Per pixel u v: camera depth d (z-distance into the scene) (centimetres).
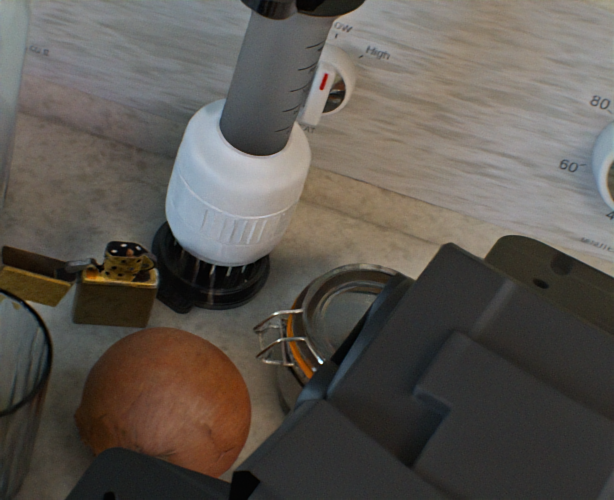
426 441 16.4
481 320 17.4
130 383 56.9
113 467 28.7
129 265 63.1
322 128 72.4
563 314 17.6
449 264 17.9
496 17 67.8
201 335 67.8
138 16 70.0
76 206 70.8
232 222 63.4
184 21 69.8
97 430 57.9
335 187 74.5
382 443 16.3
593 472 16.0
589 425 16.4
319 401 16.1
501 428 16.3
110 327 66.7
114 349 58.9
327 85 67.5
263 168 62.0
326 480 15.6
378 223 75.5
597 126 70.5
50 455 61.7
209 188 62.3
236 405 58.3
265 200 62.5
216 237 64.4
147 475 28.7
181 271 69.3
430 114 71.2
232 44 70.2
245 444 64.6
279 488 15.5
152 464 28.9
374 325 17.8
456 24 68.2
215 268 68.7
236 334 68.4
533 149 71.6
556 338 17.4
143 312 66.0
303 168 63.3
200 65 71.1
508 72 69.4
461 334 16.9
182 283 68.4
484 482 15.8
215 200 62.6
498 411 16.4
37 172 71.6
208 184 62.2
